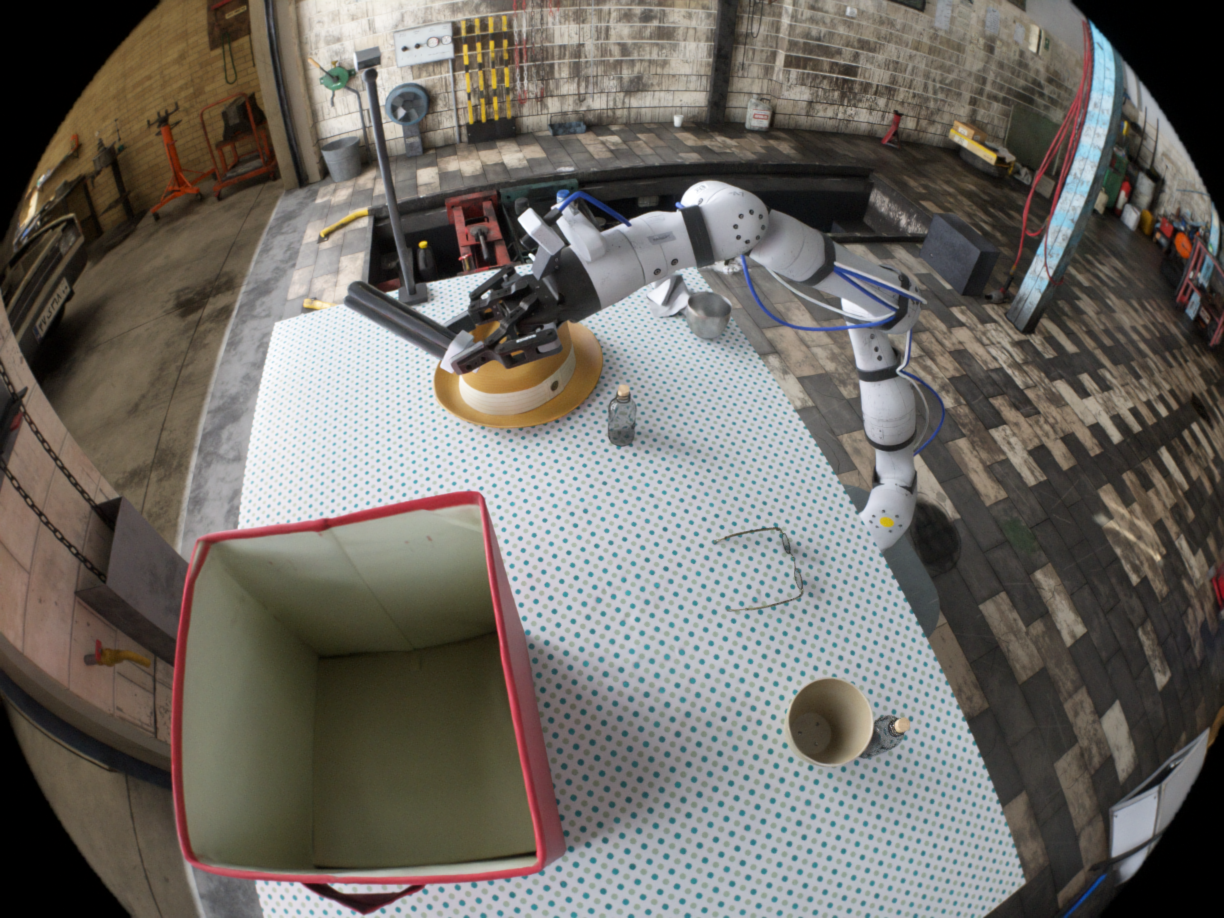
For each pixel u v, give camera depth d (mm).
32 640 470
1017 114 4109
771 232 579
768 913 449
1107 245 3663
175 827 954
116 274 2725
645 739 574
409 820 462
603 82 3459
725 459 815
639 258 524
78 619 637
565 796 532
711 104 3752
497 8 2776
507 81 3211
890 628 655
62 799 803
